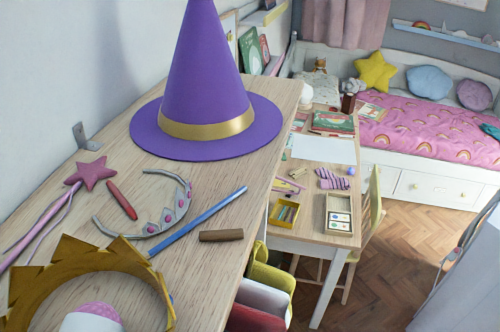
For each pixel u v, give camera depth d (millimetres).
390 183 2150
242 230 342
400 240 1926
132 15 545
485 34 2169
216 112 486
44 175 414
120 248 279
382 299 1585
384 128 1999
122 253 283
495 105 2436
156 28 640
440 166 1968
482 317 962
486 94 2307
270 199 1202
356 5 1707
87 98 481
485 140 1964
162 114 514
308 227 1092
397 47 2478
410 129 2019
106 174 419
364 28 1852
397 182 2136
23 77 343
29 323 242
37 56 357
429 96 2415
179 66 466
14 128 346
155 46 655
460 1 2075
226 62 476
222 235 338
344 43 1885
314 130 1623
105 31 483
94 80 488
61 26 385
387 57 2505
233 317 543
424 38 2362
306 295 1620
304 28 2018
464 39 2160
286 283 627
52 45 378
